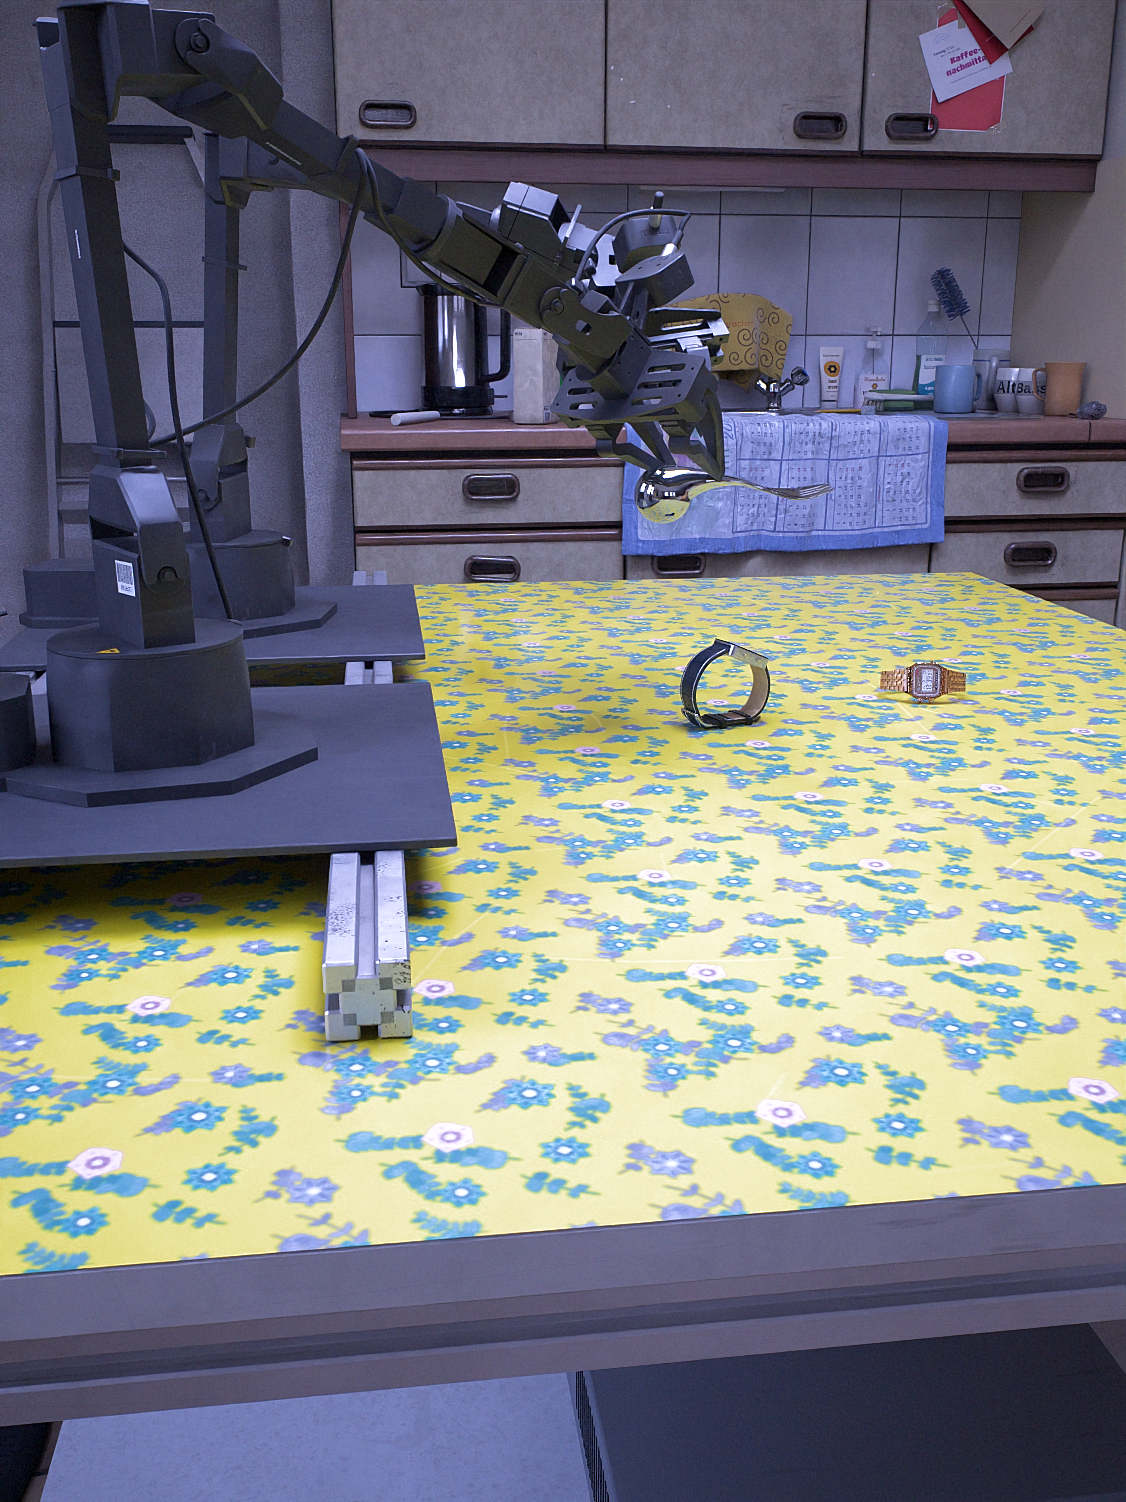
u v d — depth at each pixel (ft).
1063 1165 1.820
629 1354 1.792
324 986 2.111
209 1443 3.545
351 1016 2.128
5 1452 4.509
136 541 3.014
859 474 8.604
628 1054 2.105
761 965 2.406
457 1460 3.491
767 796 3.304
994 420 8.909
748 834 3.048
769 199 9.996
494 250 3.230
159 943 2.496
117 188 10.547
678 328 4.079
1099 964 2.409
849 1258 1.757
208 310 4.295
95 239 2.717
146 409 3.061
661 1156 1.841
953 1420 3.159
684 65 8.616
